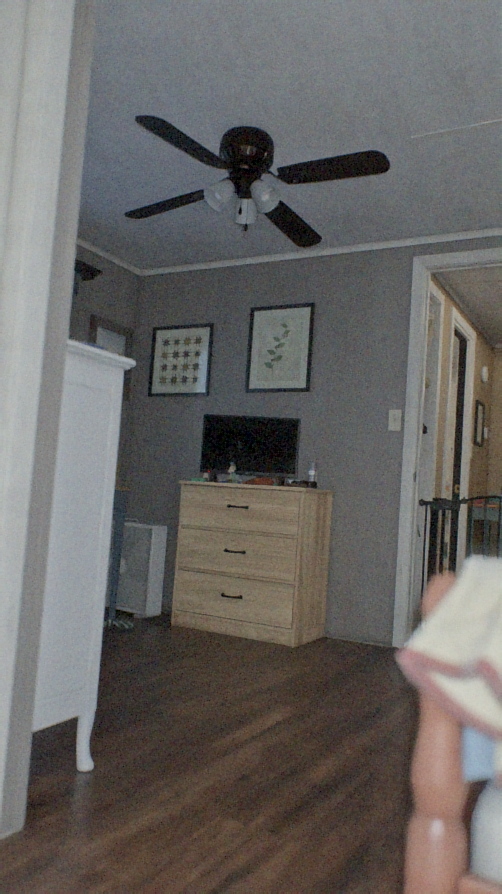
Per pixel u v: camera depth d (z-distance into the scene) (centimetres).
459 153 289.1
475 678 76.2
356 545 381.7
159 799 167.7
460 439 524.4
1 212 146.4
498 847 78.8
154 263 455.7
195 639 353.8
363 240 391.1
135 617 401.0
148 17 219.3
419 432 374.8
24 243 145.3
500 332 568.4
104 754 193.5
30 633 149.8
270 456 387.7
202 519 383.3
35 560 150.4
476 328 541.6
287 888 133.2
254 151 278.2
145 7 214.9
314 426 400.4
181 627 382.7
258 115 270.9
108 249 435.1
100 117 280.5
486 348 578.4
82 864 136.7
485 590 79.5
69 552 174.4
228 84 251.9
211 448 394.2
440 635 76.2
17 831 148.2
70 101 155.9
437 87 245.1
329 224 372.0
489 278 439.9
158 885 131.2
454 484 523.3
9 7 146.9
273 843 150.2
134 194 351.3
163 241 414.4
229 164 276.2
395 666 324.8
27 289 144.8
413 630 424.0
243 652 331.8
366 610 375.6
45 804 161.0
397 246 385.7
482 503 547.0
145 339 465.0
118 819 156.2
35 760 186.1
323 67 238.3
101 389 182.6
